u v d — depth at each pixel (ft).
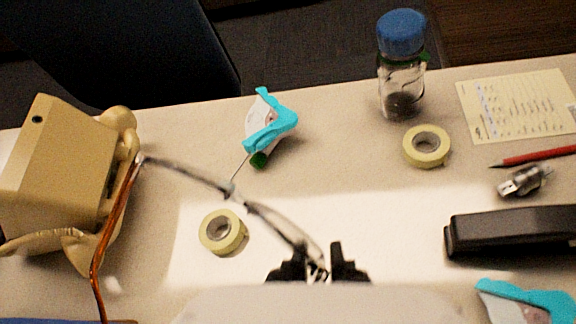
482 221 1.207
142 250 1.636
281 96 1.927
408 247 1.388
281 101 1.909
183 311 0.416
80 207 1.392
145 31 2.212
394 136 1.649
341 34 5.632
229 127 1.896
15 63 7.374
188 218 1.668
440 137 1.524
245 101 1.966
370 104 1.770
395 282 1.335
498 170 1.463
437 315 0.385
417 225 1.423
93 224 1.514
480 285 1.162
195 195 1.724
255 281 1.450
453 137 1.582
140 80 2.655
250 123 1.678
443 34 5.174
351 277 0.558
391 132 1.663
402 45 1.318
